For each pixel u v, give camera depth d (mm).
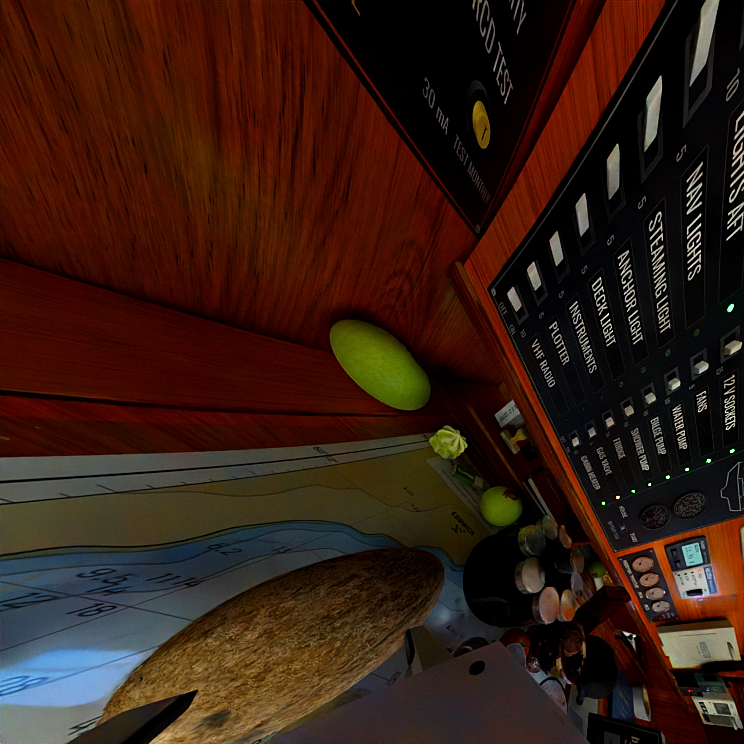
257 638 112
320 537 193
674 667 682
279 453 191
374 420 258
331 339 217
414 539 254
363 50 138
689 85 179
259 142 146
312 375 227
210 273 176
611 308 230
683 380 255
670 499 344
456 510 318
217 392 181
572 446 316
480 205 203
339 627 125
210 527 159
